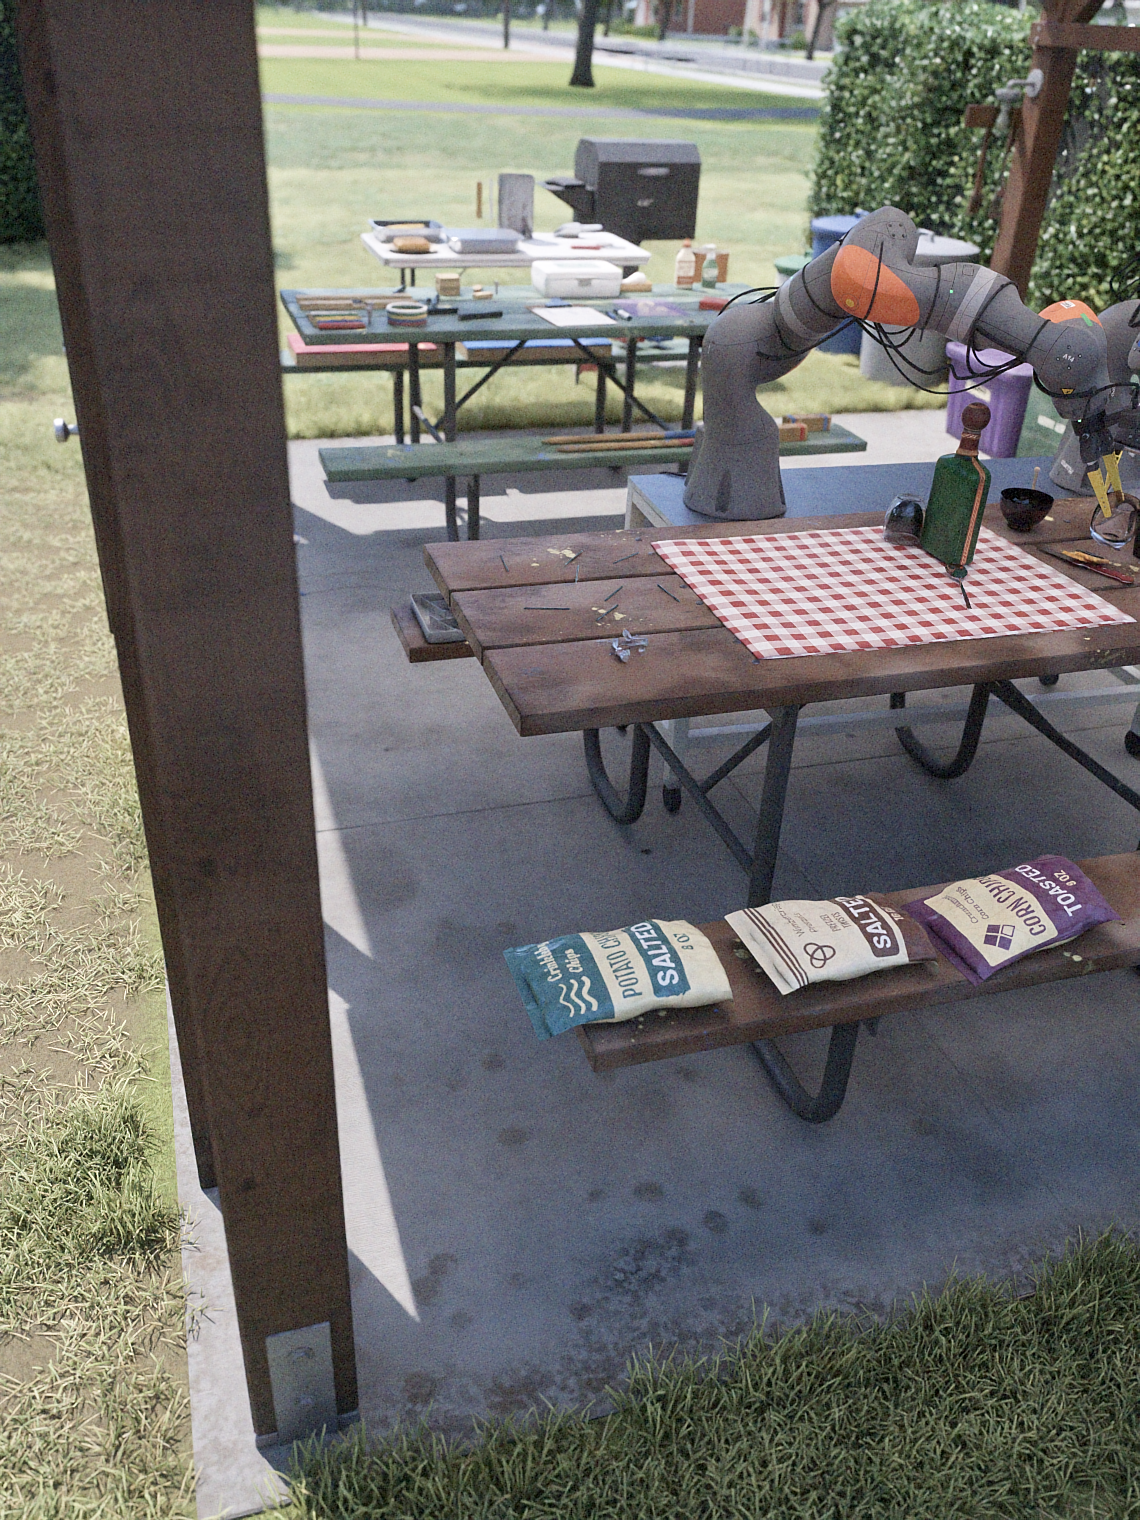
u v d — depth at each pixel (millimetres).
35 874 2783
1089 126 5971
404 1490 1619
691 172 6513
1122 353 2979
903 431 6072
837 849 2989
